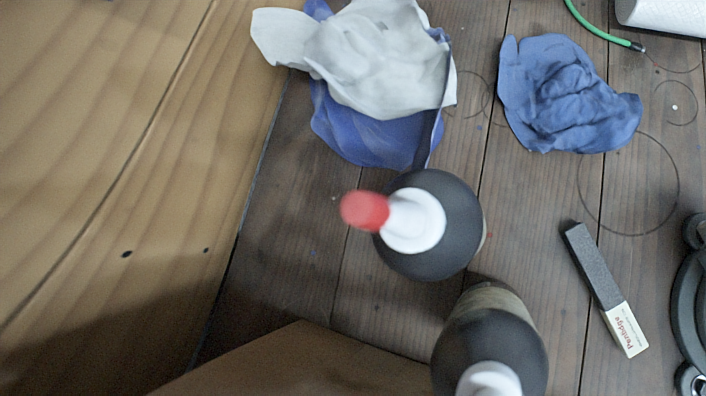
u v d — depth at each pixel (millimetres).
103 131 222
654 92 404
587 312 332
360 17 255
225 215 332
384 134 358
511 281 342
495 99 400
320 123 390
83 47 209
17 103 192
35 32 194
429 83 255
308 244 351
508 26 430
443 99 246
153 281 268
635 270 344
